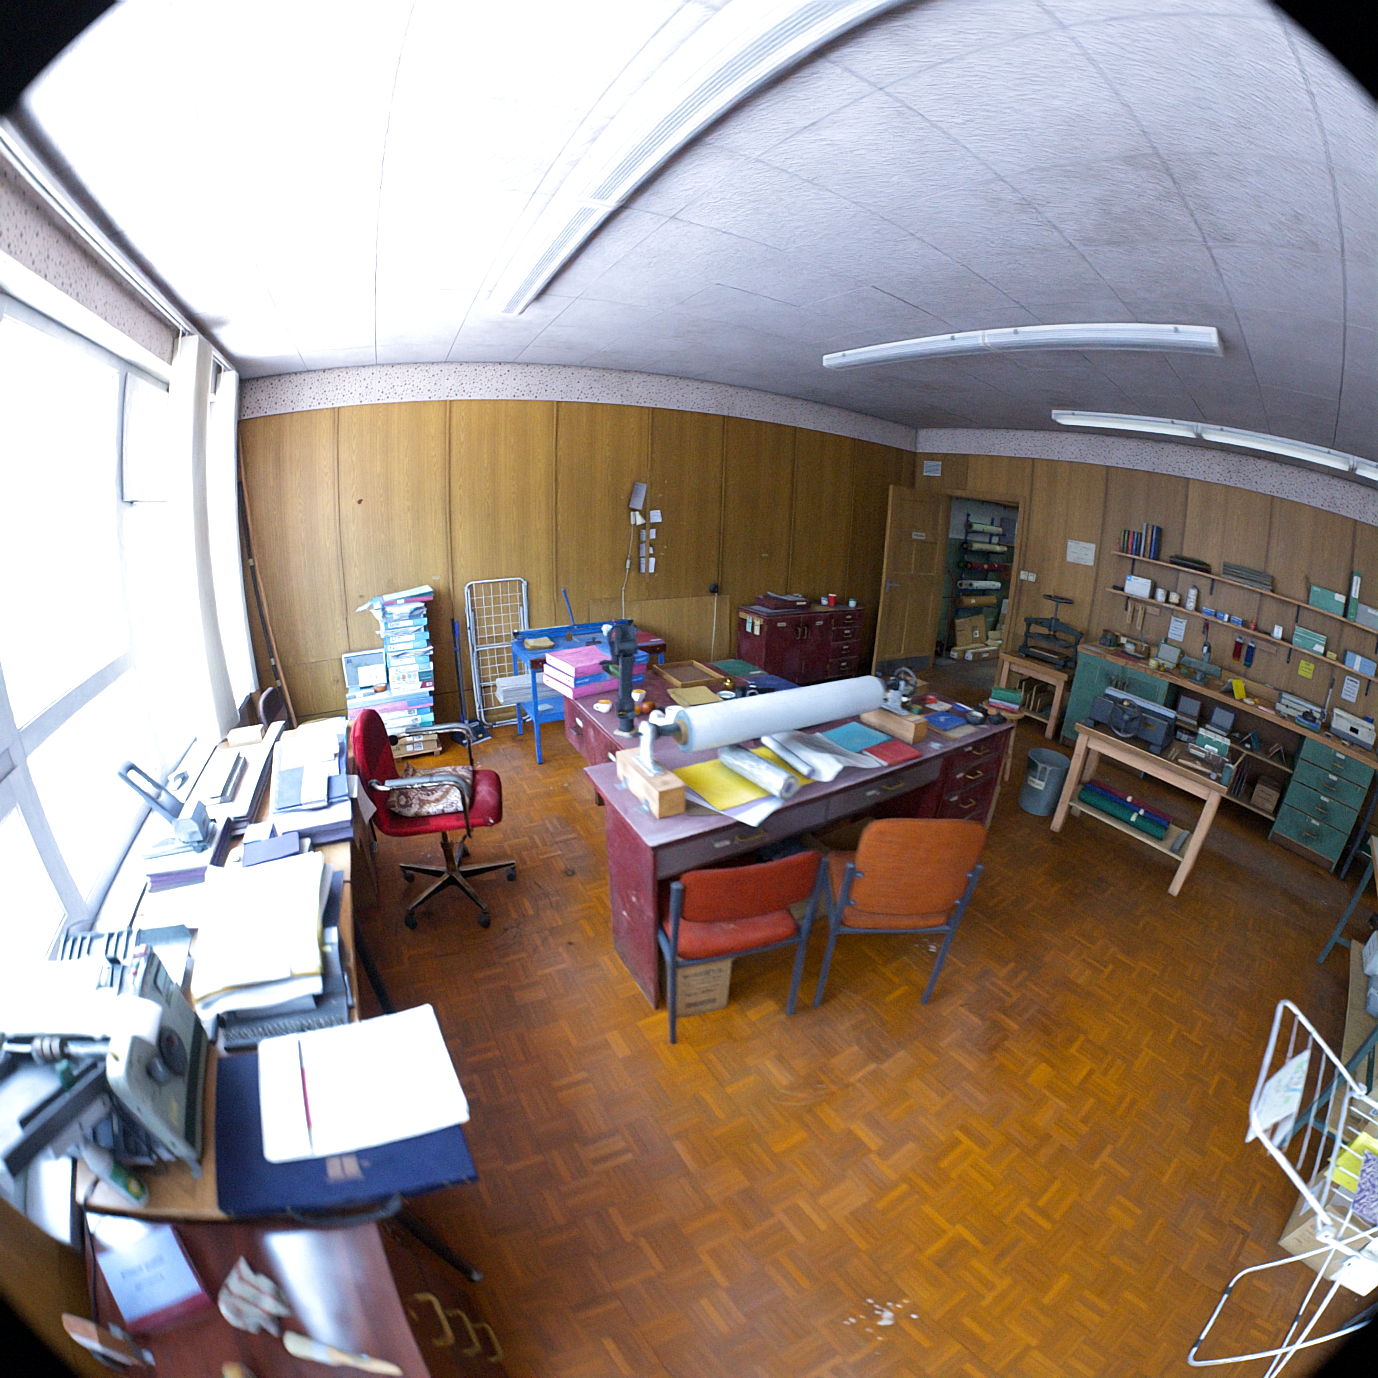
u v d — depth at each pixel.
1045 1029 1.673
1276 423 1.809
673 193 1.315
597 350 3.341
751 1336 0.768
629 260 1.874
